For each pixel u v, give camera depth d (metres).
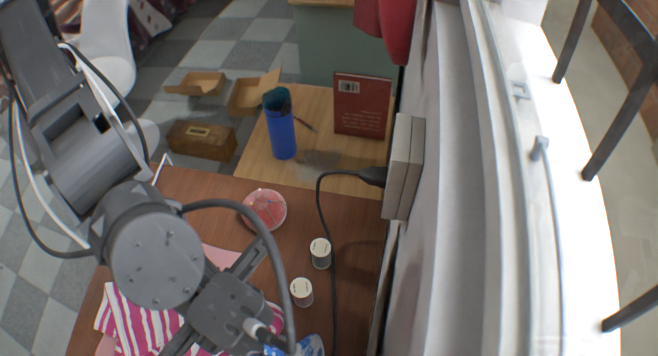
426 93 0.437
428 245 0.256
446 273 0.213
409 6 0.457
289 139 0.986
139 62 2.125
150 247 0.195
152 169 0.626
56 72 0.223
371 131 1.064
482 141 0.243
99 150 0.217
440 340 0.188
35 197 1.490
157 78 1.996
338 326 0.462
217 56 2.087
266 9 2.428
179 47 2.188
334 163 1.034
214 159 1.588
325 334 0.456
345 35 1.422
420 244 0.299
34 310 1.125
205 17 2.419
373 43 1.426
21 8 0.225
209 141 1.513
